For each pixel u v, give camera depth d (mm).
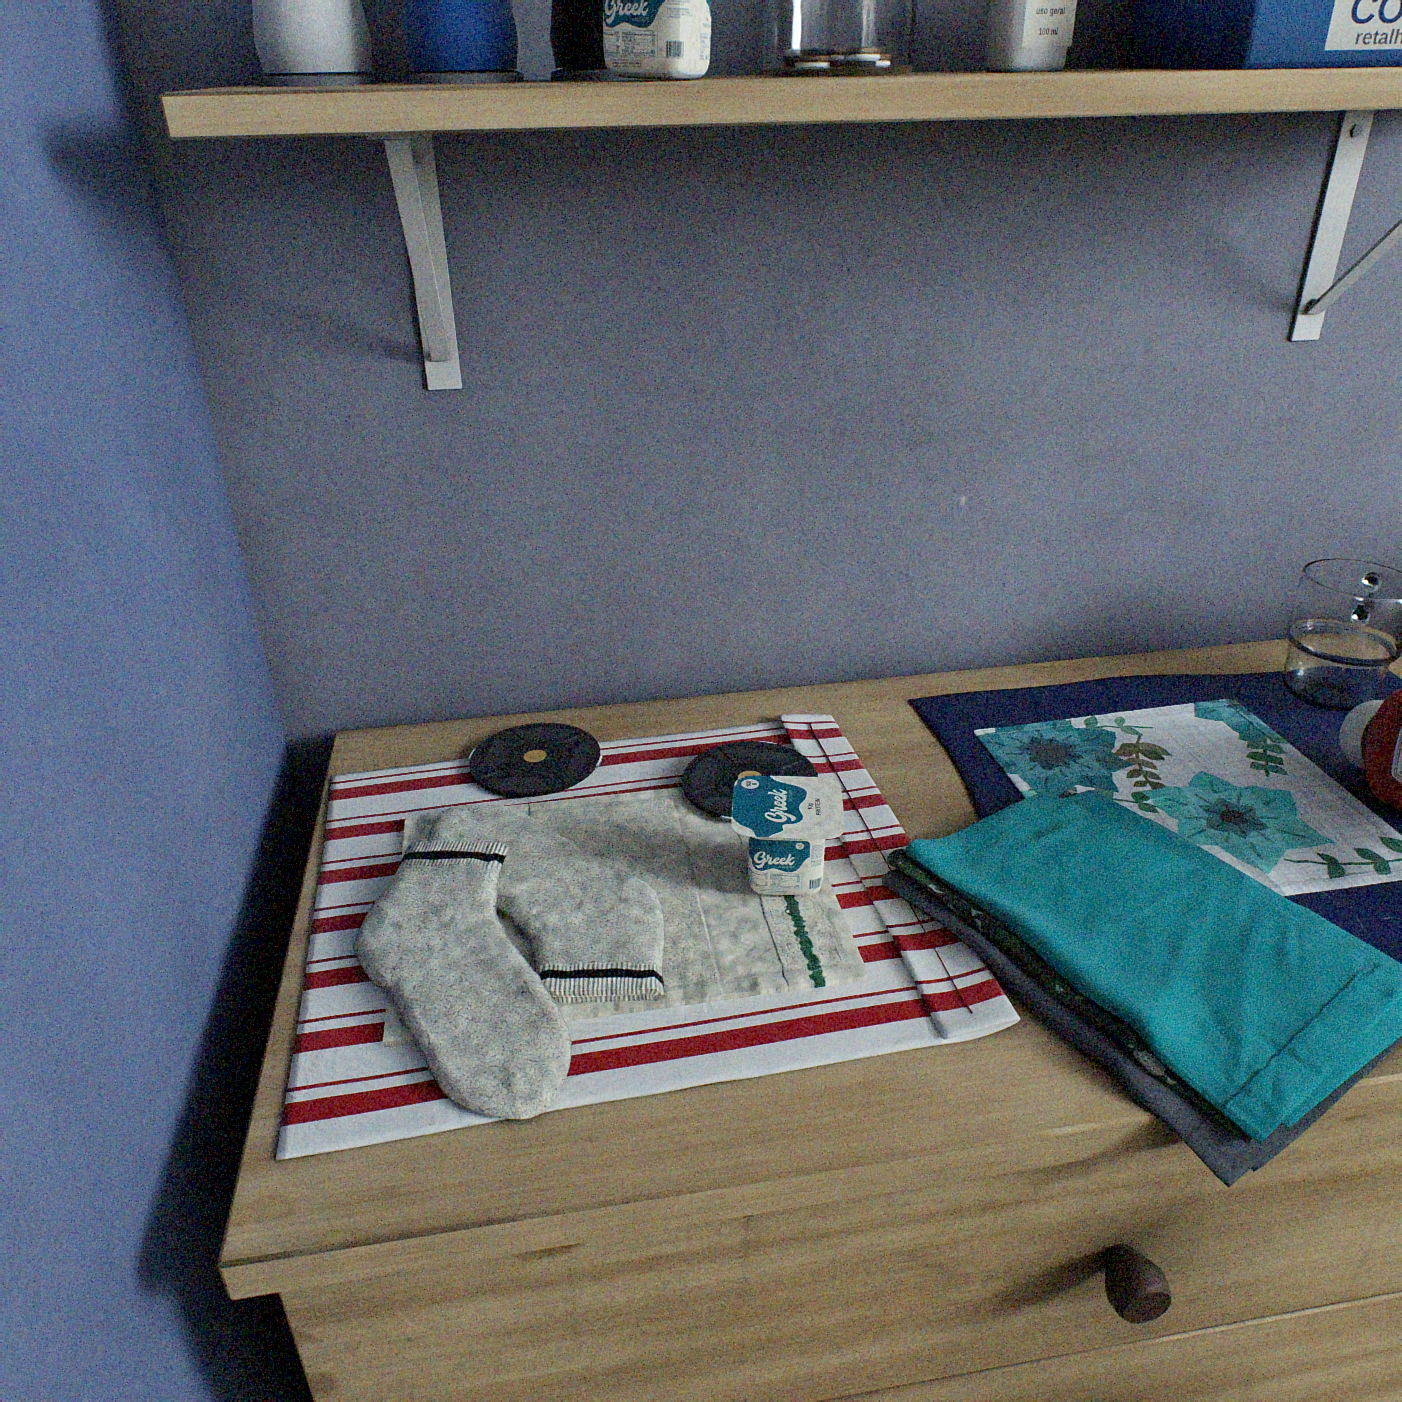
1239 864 672
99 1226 447
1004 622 899
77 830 462
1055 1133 511
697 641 861
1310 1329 651
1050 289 775
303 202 673
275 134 481
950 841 677
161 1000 538
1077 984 566
